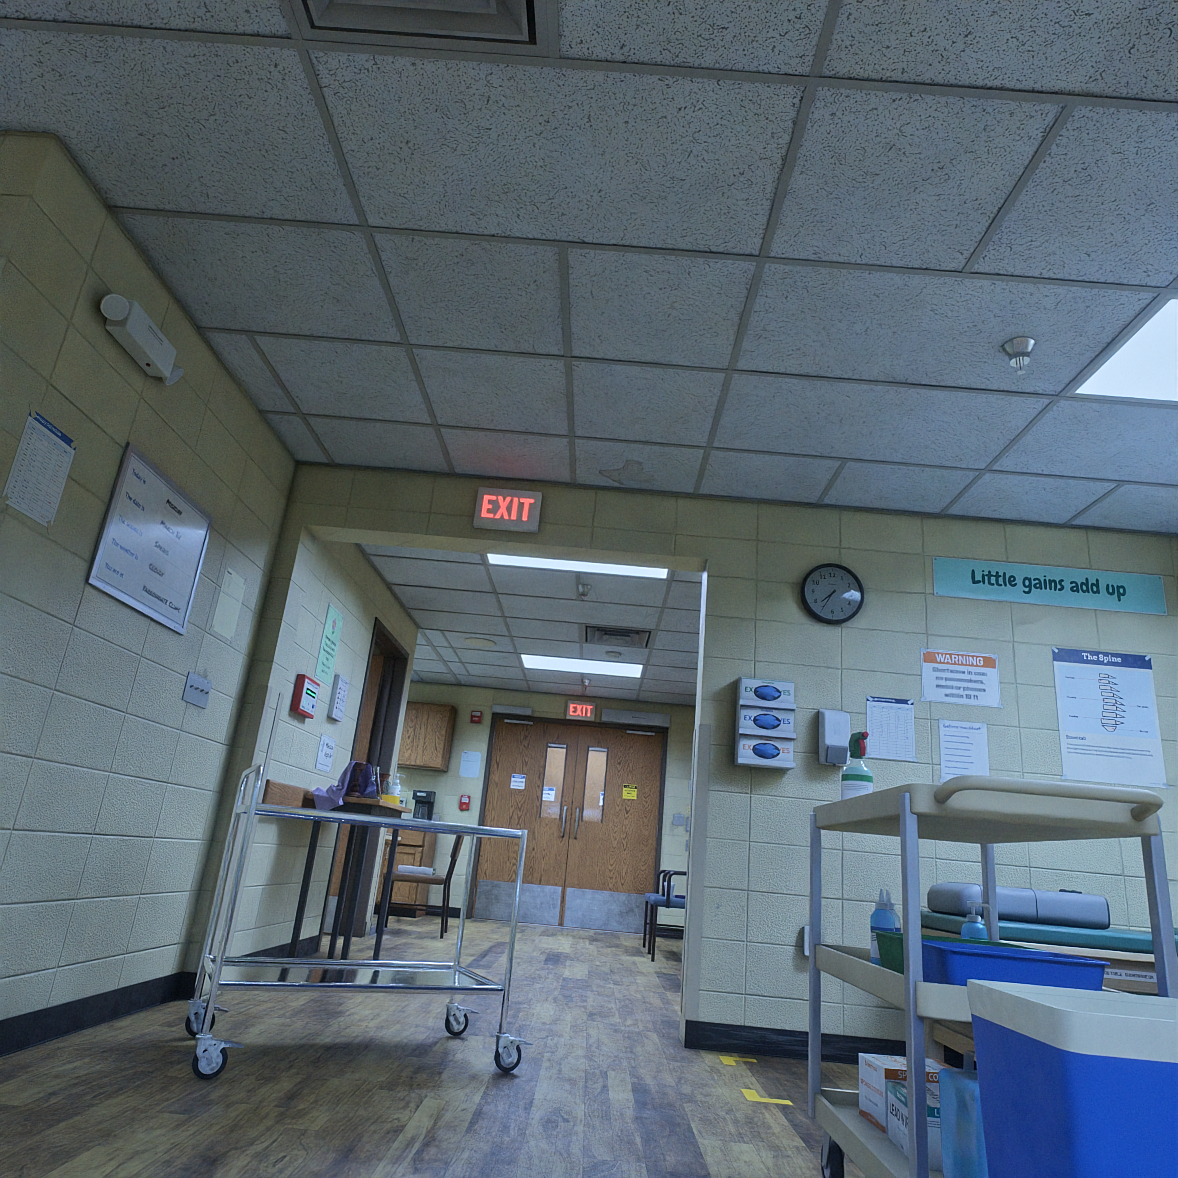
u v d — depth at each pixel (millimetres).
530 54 1951
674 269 2612
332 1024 3214
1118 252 2381
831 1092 2039
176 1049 2653
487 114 2125
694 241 2489
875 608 3983
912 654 3913
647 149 2185
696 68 1946
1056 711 3833
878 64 1903
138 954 3110
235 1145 1895
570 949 6696
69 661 2567
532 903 8792
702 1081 2866
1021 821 1524
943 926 3114
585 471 4020
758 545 4081
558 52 1939
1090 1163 977
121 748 2885
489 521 4063
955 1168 1493
